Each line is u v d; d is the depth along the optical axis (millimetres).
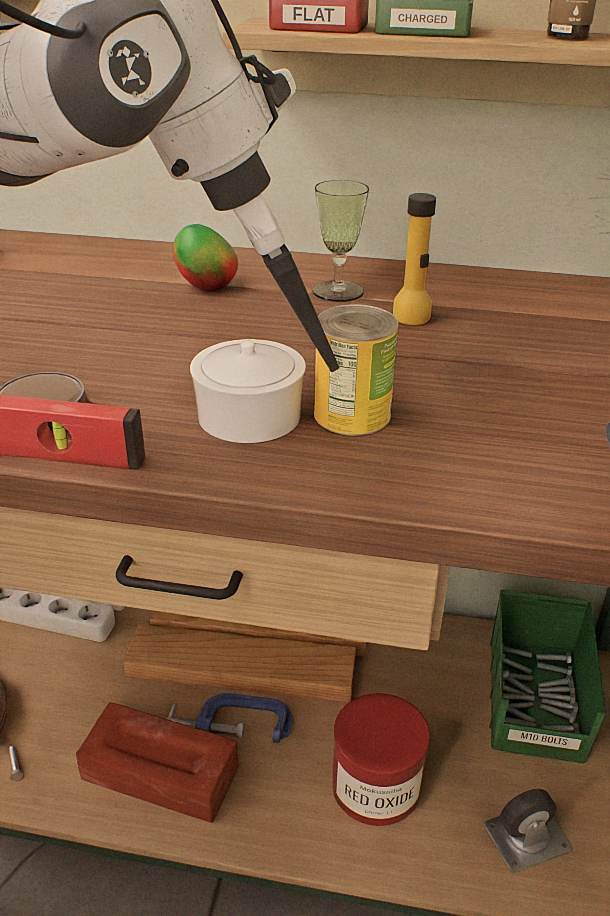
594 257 1123
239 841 1141
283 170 1136
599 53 855
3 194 1231
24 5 1057
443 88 1023
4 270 1118
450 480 729
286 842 1141
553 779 1227
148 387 859
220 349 799
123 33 508
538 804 1083
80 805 1182
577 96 1000
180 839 1142
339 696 1334
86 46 495
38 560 826
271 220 638
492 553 680
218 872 1137
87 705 1329
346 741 1128
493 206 1111
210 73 586
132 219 1216
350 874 1104
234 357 774
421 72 1017
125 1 517
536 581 1458
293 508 694
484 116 1050
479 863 1118
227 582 795
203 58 580
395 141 1087
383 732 1141
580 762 1248
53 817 1166
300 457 756
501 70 999
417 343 950
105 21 501
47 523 795
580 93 997
